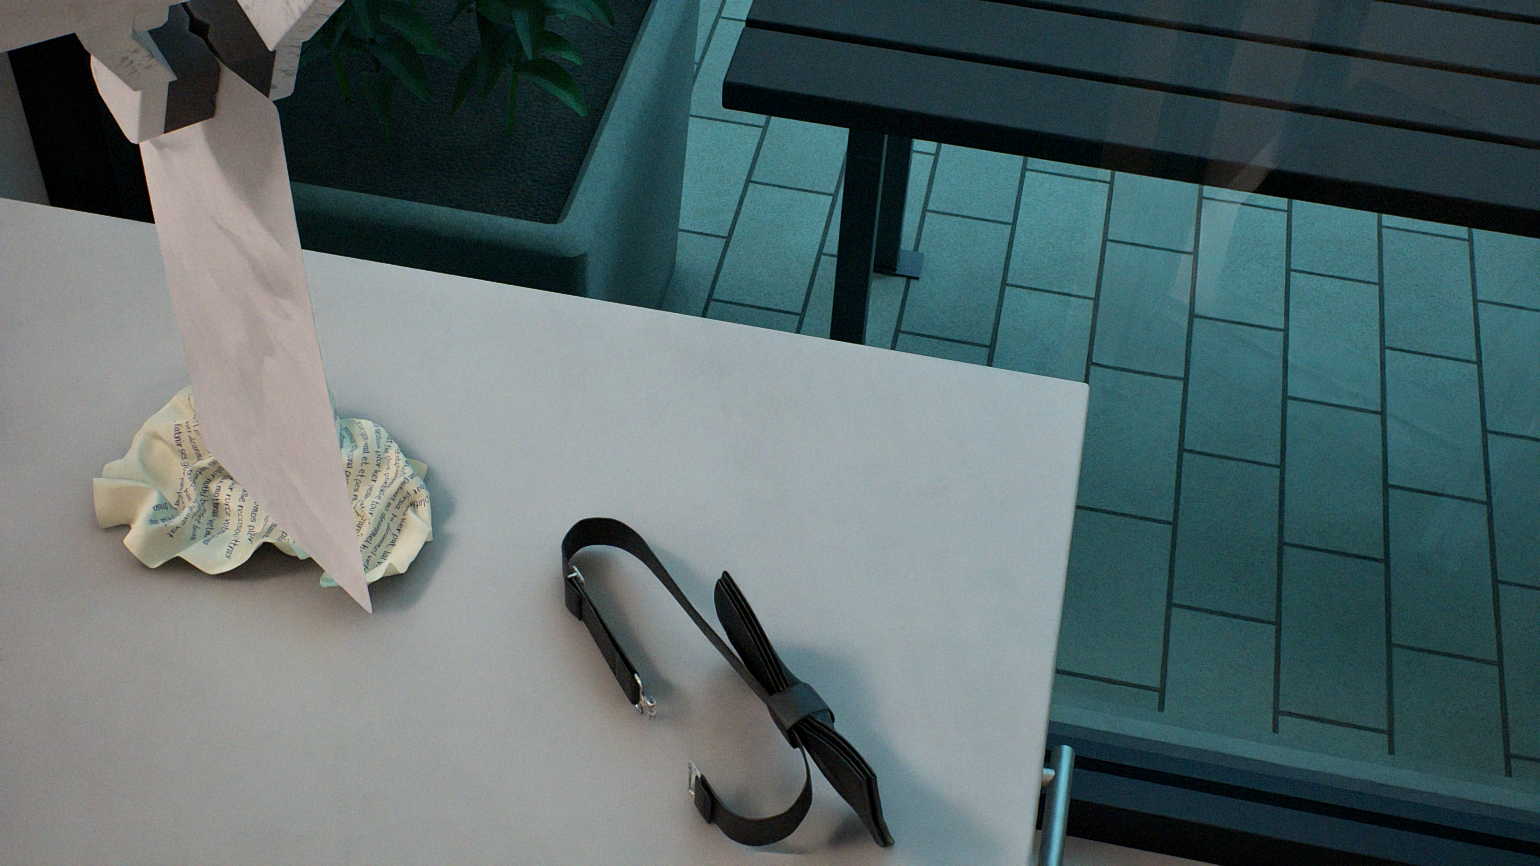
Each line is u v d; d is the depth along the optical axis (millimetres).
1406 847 1474
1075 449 924
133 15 297
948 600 859
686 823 776
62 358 935
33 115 1198
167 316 958
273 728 797
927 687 826
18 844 756
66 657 817
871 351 963
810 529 883
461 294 978
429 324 962
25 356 935
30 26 284
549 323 967
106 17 293
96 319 954
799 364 955
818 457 913
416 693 812
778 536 879
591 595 852
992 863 769
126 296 966
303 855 758
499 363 946
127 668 814
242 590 845
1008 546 881
